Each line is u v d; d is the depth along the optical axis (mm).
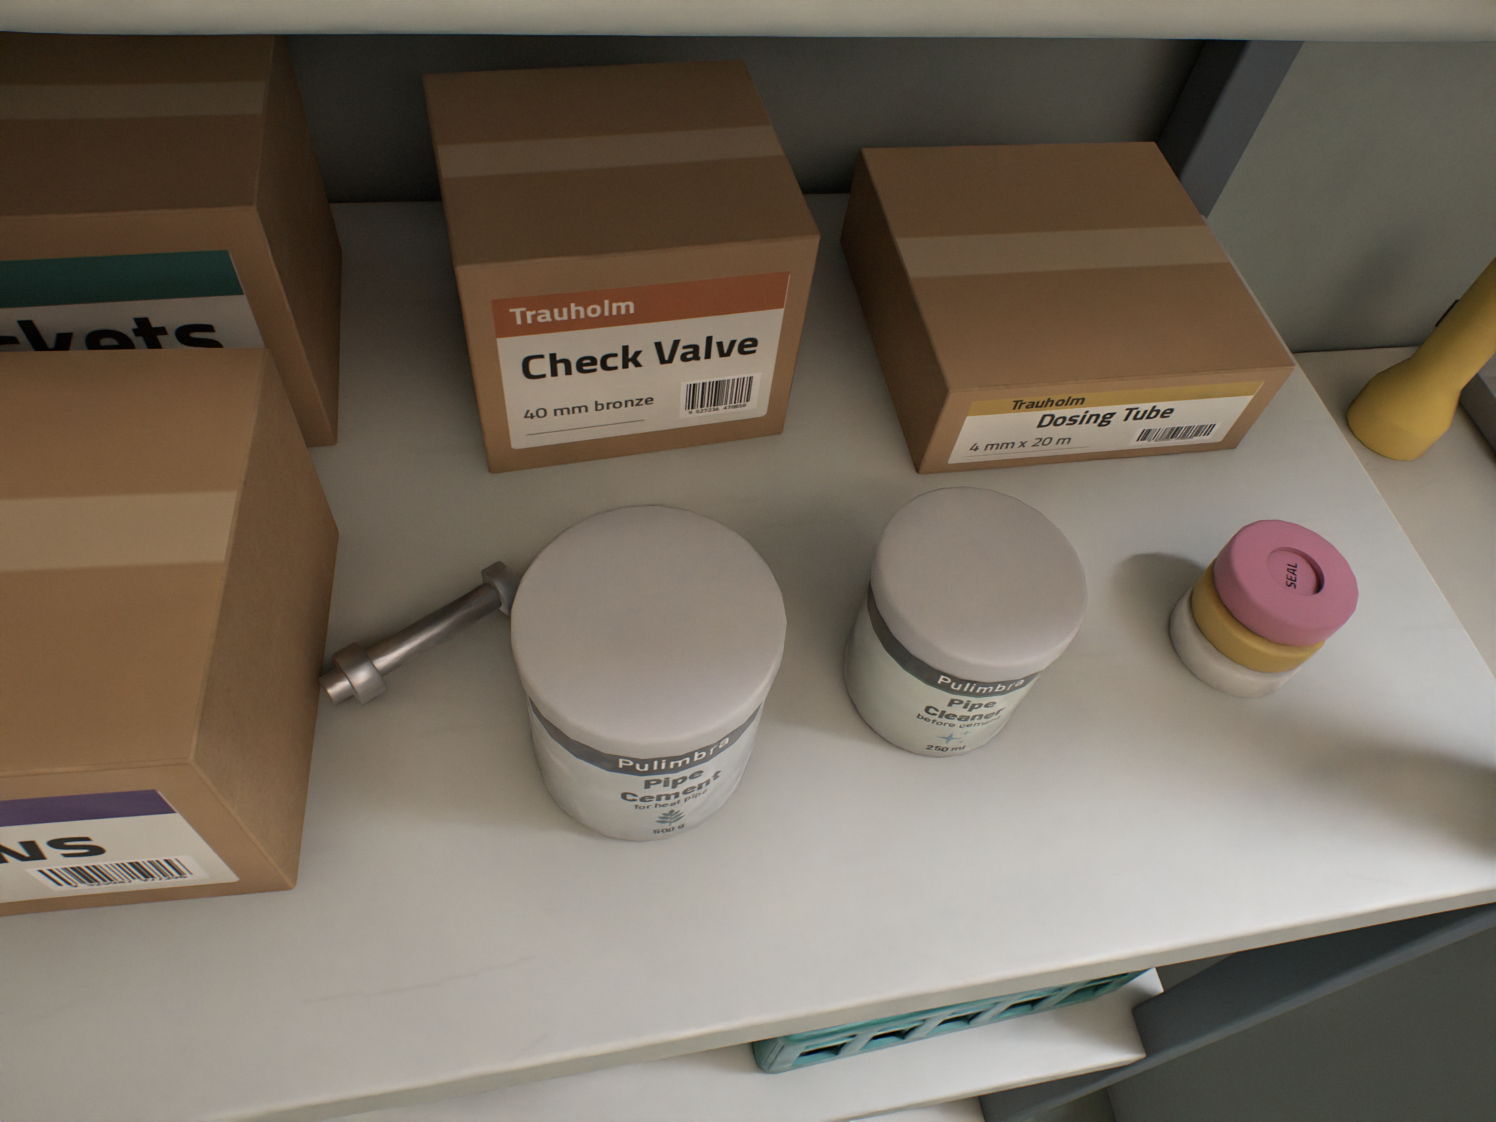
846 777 408
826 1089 707
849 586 460
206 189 369
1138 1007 748
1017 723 431
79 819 293
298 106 463
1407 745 446
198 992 341
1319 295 801
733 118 446
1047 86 604
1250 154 674
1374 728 449
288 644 365
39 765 268
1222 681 444
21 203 355
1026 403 470
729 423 488
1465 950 684
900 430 517
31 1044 328
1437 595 495
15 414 330
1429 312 843
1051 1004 727
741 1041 377
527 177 408
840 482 494
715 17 66
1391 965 541
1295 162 686
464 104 430
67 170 367
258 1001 342
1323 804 426
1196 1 71
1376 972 554
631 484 479
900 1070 719
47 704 278
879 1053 724
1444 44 630
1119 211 539
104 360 346
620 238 395
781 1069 694
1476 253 794
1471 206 750
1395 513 754
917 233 511
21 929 346
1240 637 430
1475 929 484
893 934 377
